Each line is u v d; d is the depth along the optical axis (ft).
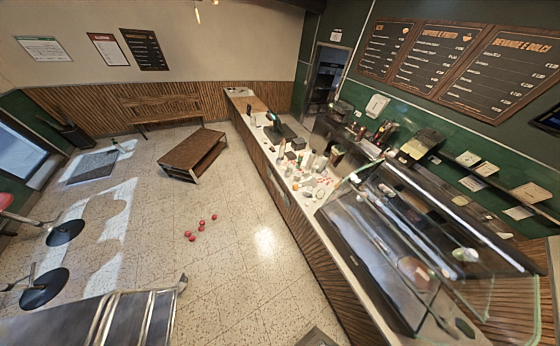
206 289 4.627
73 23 5.538
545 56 3.137
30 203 5.357
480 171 4.566
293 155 5.749
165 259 5.026
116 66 7.168
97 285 4.190
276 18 9.176
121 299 2.956
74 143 7.664
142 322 2.775
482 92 4.249
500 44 3.668
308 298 4.856
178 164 6.610
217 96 11.061
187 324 3.970
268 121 7.588
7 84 5.524
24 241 4.575
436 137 4.899
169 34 7.353
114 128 9.037
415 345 2.309
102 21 5.918
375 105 7.261
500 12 3.532
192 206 6.670
